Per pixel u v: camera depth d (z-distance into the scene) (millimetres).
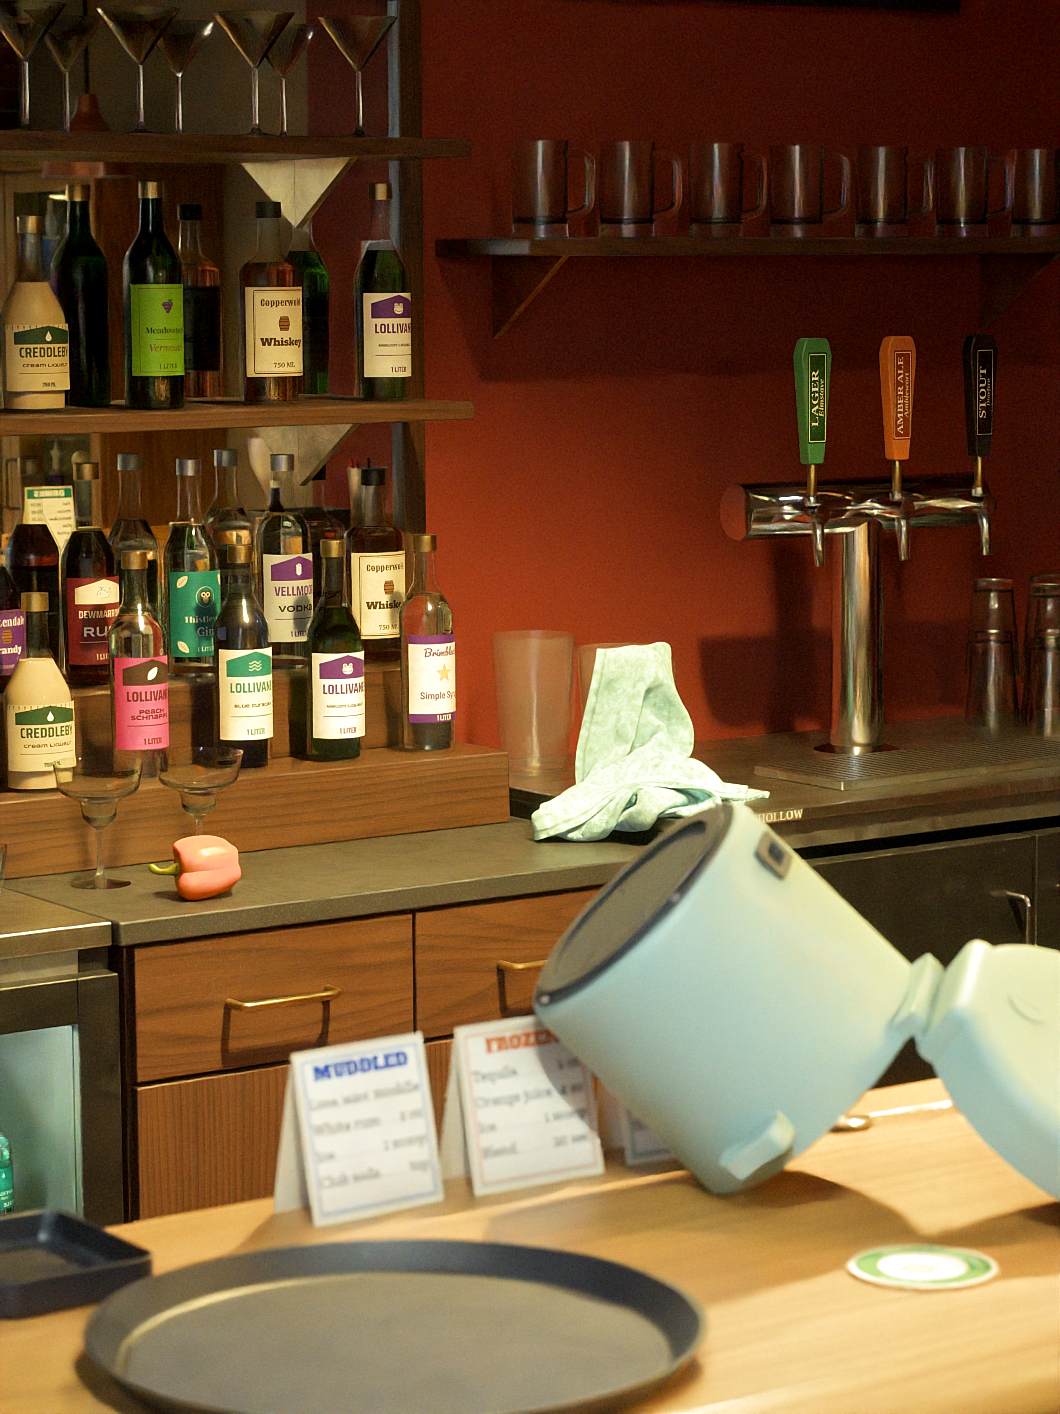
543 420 5256
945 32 5627
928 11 5603
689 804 4748
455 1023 4490
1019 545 5825
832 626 5281
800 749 5351
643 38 5292
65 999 4150
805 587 5574
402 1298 2125
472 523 5202
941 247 5351
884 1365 1914
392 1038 2355
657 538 5399
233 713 4701
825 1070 2284
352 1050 2334
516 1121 2399
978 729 5567
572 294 5264
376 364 4901
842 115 5524
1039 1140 2242
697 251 5089
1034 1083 2254
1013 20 5706
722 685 5498
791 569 5554
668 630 5428
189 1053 4271
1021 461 5809
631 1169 2441
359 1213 2321
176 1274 2122
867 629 5253
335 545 4782
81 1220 2227
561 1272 2151
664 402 5381
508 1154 2392
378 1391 1950
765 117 5438
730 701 5511
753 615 5520
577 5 5219
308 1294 2134
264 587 4883
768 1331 2069
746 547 5499
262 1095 4336
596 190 5271
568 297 5261
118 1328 2046
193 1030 4271
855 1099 2288
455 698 5215
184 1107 4274
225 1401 1934
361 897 4384
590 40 5238
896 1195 2368
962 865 4931
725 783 4849
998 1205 2342
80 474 4702
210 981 4278
